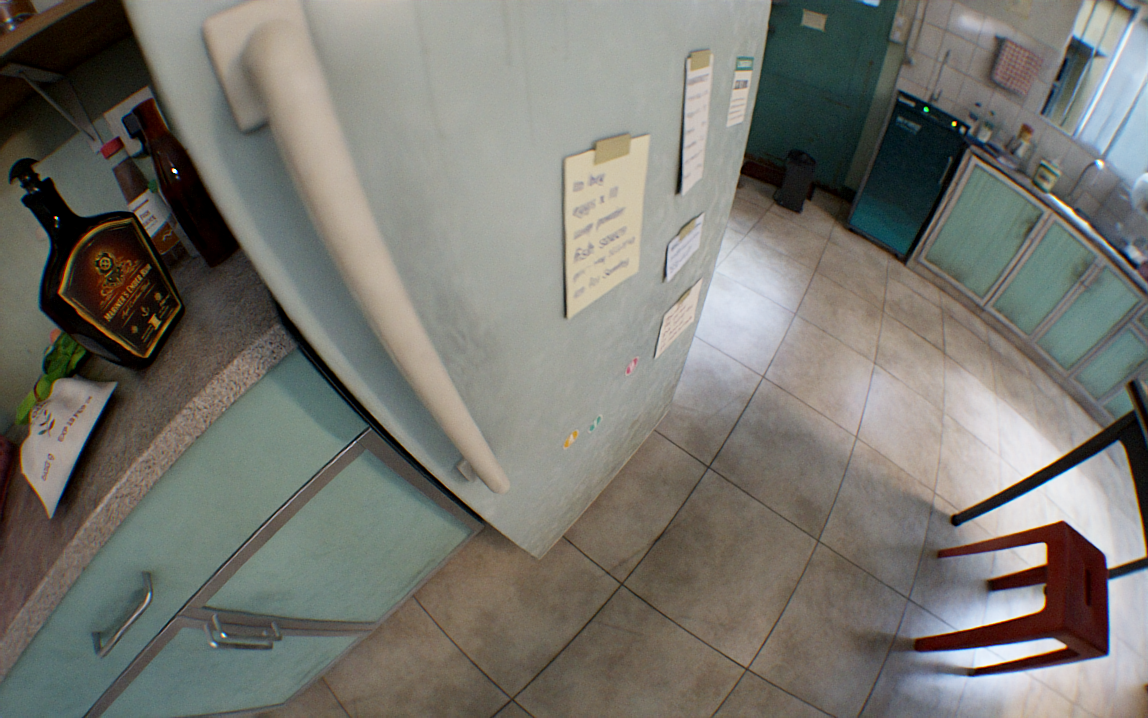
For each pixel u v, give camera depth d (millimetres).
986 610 498
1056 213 687
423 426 219
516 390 290
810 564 742
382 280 102
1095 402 739
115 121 166
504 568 789
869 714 437
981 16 617
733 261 1521
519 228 198
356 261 92
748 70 307
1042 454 762
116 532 122
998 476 767
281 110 53
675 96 239
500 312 225
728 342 1226
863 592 662
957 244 1231
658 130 248
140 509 144
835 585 693
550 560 804
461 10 97
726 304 1346
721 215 481
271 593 317
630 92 200
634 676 615
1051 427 826
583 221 239
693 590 741
